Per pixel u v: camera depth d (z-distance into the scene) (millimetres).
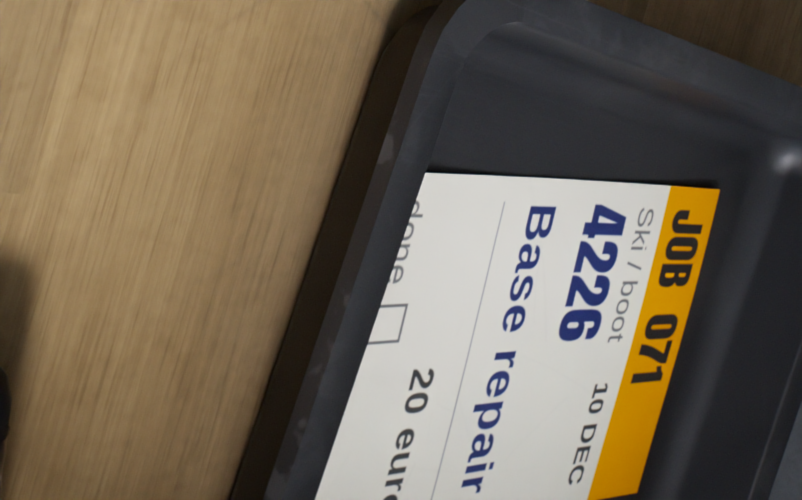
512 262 261
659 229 289
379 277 209
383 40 233
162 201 210
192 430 224
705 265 307
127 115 203
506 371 267
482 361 261
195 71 209
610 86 265
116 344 211
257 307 228
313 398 207
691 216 296
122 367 212
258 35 215
